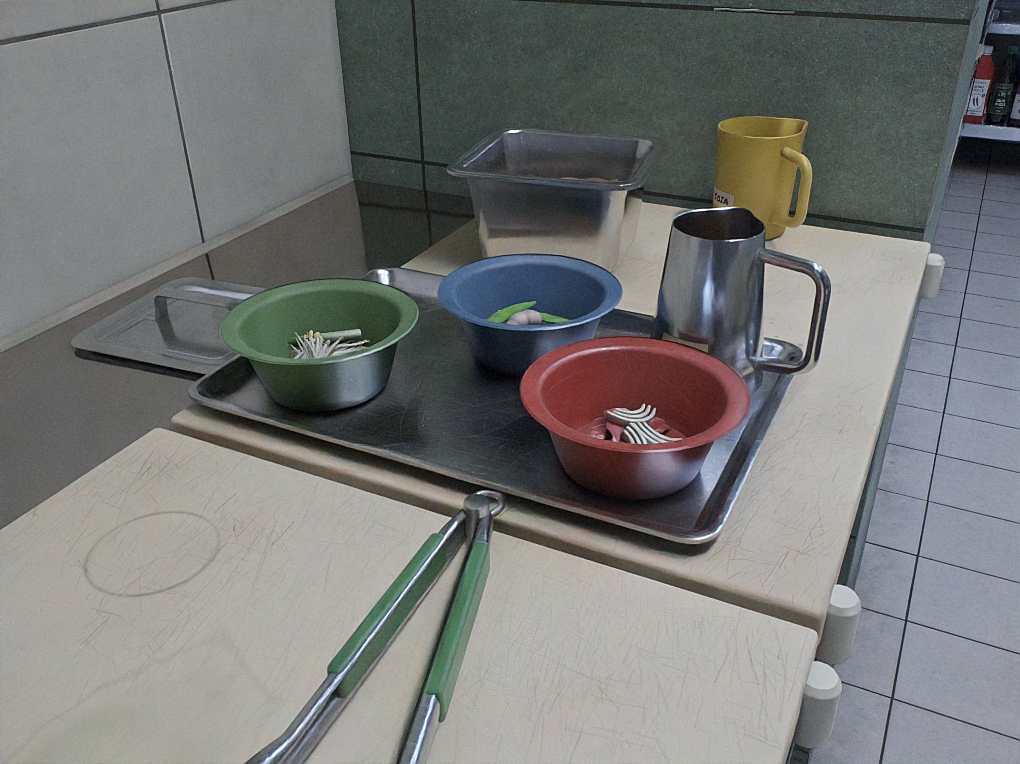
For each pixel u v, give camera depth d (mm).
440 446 611
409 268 876
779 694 429
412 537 532
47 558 520
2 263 804
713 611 477
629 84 1008
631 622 471
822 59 910
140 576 506
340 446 614
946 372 2488
